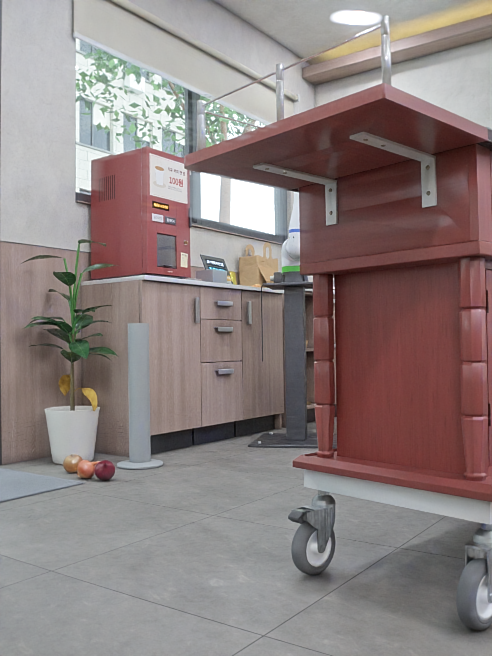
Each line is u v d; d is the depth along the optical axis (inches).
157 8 149.27
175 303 126.73
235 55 173.62
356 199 54.41
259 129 44.66
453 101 181.62
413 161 50.26
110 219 127.07
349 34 186.29
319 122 41.10
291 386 135.80
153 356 121.43
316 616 48.54
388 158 49.38
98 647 43.82
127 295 121.52
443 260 49.61
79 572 58.78
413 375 53.16
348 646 43.51
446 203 48.13
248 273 168.98
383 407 55.35
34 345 117.40
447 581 55.07
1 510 81.60
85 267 130.48
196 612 49.63
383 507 80.75
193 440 133.89
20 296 118.01
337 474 54.55
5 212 115.86
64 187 126.67
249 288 145.48
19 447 116.94
